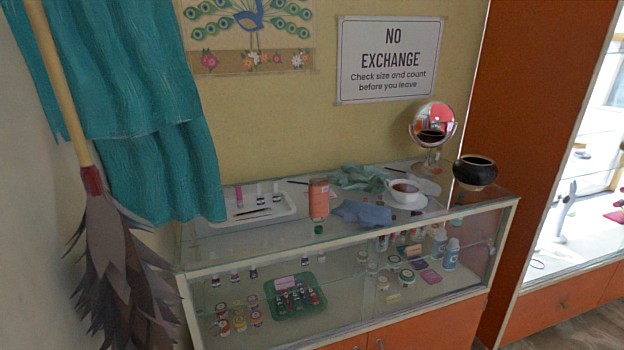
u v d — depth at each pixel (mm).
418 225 955
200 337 851
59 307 326
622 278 1674
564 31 991
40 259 307
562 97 1028
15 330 255
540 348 1590
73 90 377
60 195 367
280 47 1030
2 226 260
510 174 1256
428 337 1247
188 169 561
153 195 550
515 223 1268
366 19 1086
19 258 275
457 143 1472
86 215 317
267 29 995
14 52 317
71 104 281
